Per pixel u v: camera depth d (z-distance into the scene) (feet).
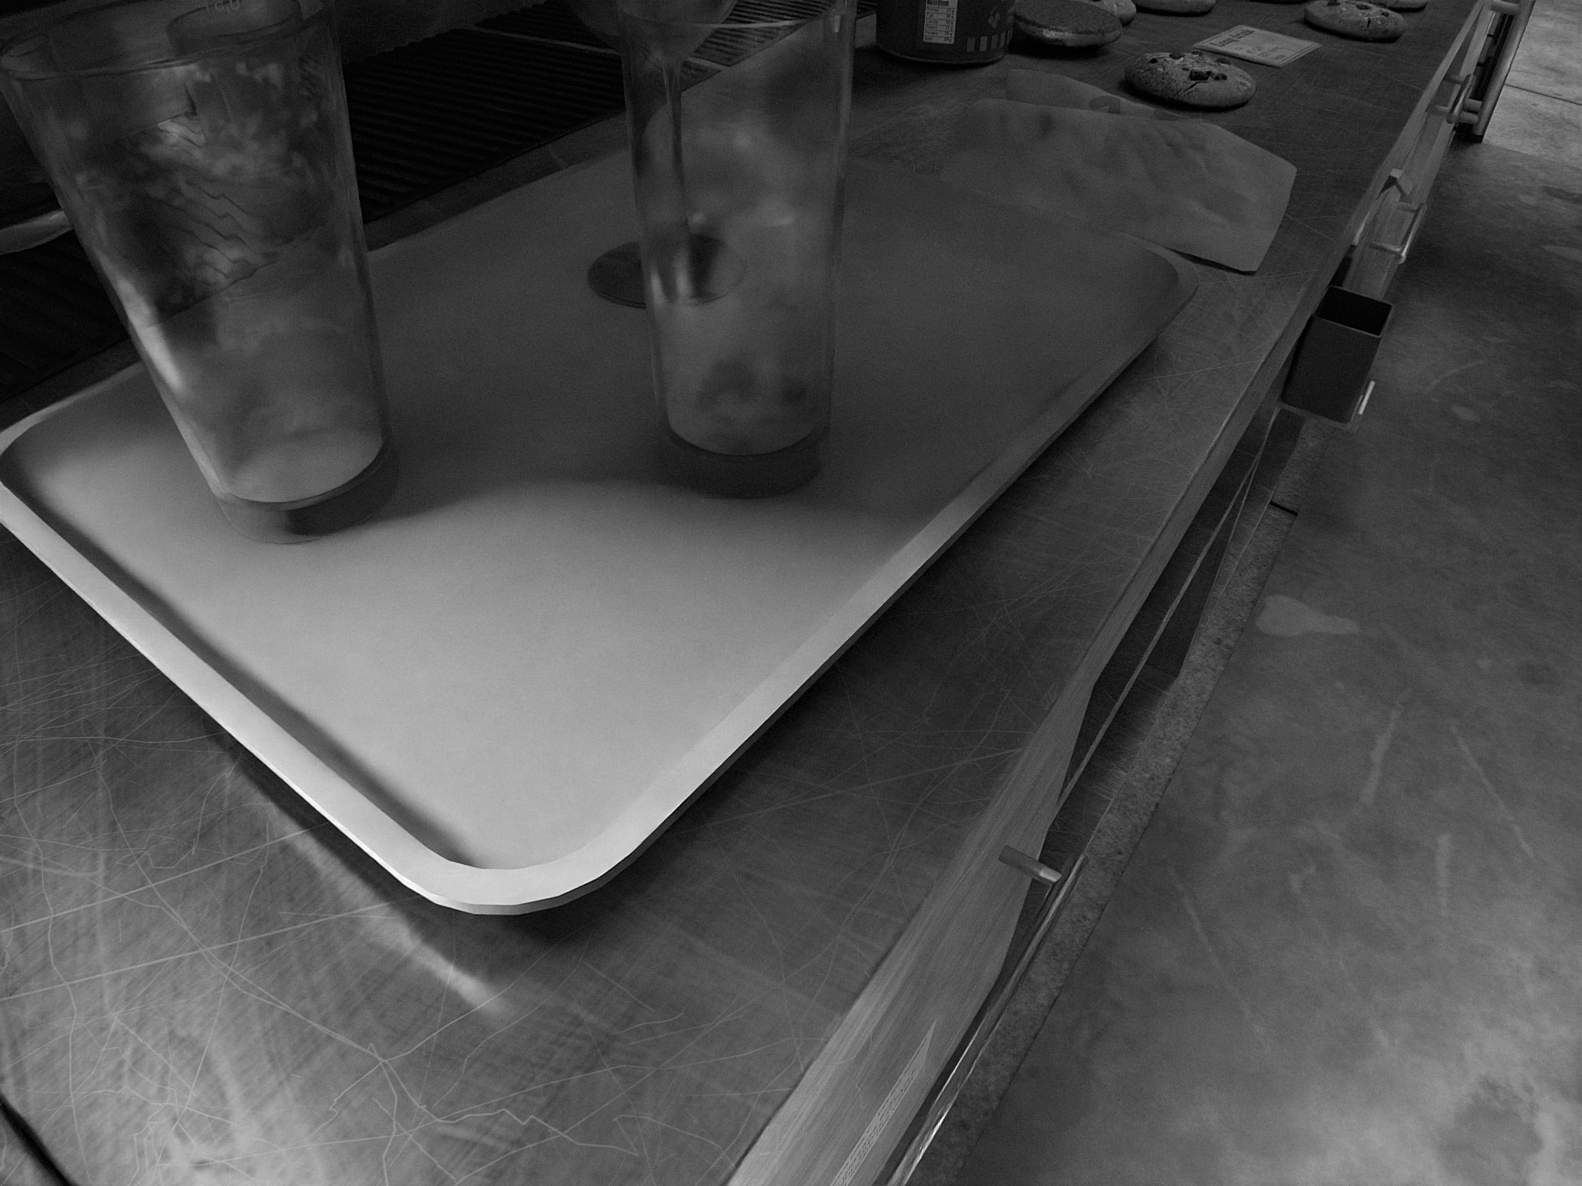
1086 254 1.552
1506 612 5.355
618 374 1.341
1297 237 1.727
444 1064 0.713
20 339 1.455
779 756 0.916
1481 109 5.335
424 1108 0.690
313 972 0.761
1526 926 3.996
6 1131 0.662
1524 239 9.027
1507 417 6.770
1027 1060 3.662
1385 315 3.300
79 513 1.139
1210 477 1.348
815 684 0.977
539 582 1.056
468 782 0.876
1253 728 4.779
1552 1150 3.347
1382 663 5.080
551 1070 0.712
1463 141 10.993
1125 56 2.512
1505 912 4.046
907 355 1.378
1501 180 10.138
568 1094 0.700
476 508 1.142
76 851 0.831
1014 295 1.508
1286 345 1.591
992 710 0.954
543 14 2.732
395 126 2.049
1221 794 4.508
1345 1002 3.789
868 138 2.017
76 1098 0.682
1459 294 8.117
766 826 0.863
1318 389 3.306
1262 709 4.863
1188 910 4.095
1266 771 4.597
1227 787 4.535
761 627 1.011
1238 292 1.565
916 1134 1.504
